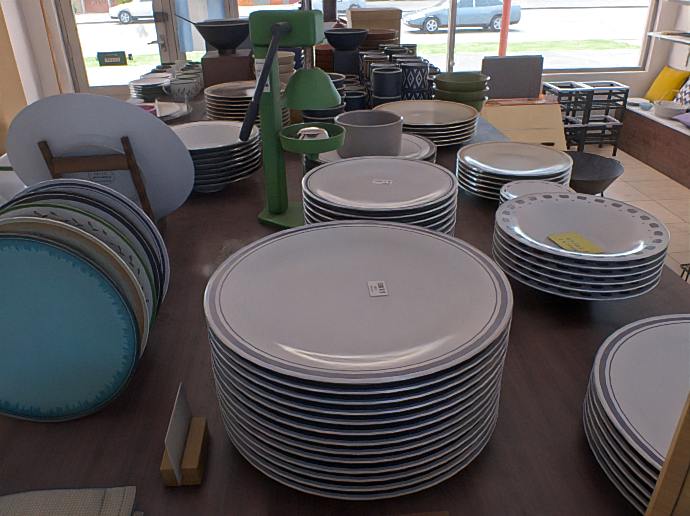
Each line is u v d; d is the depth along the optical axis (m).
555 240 0.729
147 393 0.578
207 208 1.023
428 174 0.743
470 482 0.469
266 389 0.415
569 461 0.485
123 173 0.824
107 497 0.437
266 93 0.868
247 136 0.875
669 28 4.861
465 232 0.906
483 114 4.626
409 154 1.060
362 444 0.402
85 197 0.560
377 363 0.401
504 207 0.754
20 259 0.479
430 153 1.022
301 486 0.441
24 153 0.790
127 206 0.601
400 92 1.495
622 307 0.699
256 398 0.420
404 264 0.552
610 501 0.447
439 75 1.530
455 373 0.395
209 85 1.660
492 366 0.431
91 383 0.534
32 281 0.493
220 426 0.534
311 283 0.524
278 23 0.774
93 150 0.784
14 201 0.556
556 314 0.689
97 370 0.530
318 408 0.395
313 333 0.452
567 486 0.462
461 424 0.431
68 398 0.537
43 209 0.527
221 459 0.498
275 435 0.426
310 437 0.410
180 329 0.680
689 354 0.520
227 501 0.458
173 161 0.827
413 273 0.536
